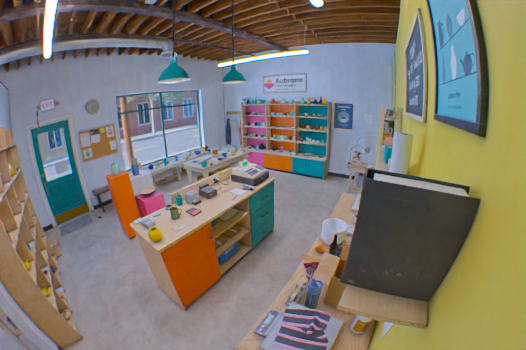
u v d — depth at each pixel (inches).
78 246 93.30
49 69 85.24
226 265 90.59
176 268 61.63
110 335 46.43
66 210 117.52
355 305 14.74
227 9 100.69
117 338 46.37
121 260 90.58
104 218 130.09
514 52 3.36
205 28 128.72
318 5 57.65
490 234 6.63
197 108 236.91
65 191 116.91
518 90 4.01
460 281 8.52
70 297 55.78
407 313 12.20
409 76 49.17
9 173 37.23
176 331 56.83
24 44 35.78
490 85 7.35
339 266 43.89
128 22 95.76
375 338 24.38
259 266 94.72
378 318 13.01
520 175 4.40
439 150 21.51
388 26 97.46
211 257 76.69
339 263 43.67
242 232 97.82
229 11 100.47
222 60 246.23
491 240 6.32
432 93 25.35
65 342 31.14
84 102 121.00
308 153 216.74
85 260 83.46
